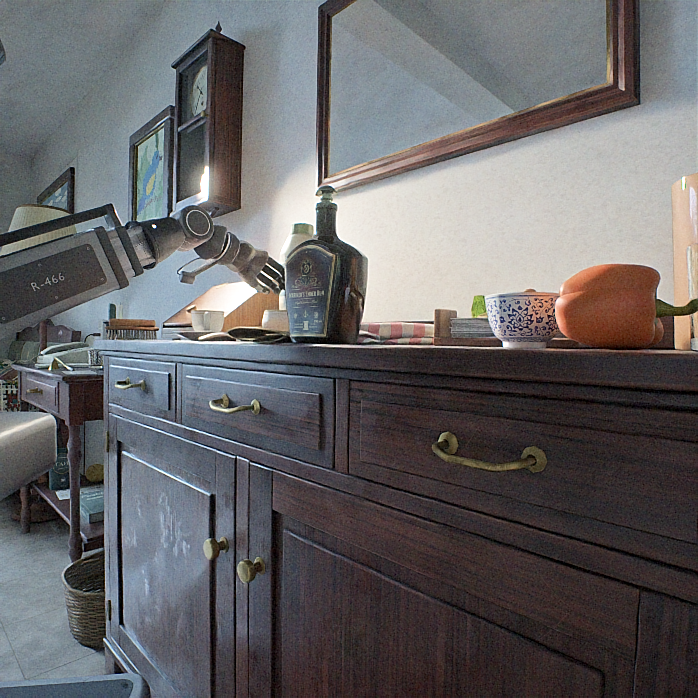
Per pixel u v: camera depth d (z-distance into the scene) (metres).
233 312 1.073
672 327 0.659
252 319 1.110
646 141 0.708
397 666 0.509
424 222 1.003
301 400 0.612
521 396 0.410
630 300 0.374
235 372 0.731
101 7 1.949
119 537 1.105
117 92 2.298
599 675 0.365
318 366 0.585
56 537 1.991
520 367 0.388
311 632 0.610
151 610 0.972
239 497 0.727
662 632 0.332
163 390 0.905
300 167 1.293
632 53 0.696
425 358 0.455
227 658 0.755
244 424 0.707
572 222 0.788
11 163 3.571
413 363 0.465
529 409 0.404
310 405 0.600
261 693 0.688
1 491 0.575
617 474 0.351
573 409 0.378
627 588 0.349
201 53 1.460
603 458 0.358
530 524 0.403
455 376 0.448
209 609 0.799
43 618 1.403
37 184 3.490
